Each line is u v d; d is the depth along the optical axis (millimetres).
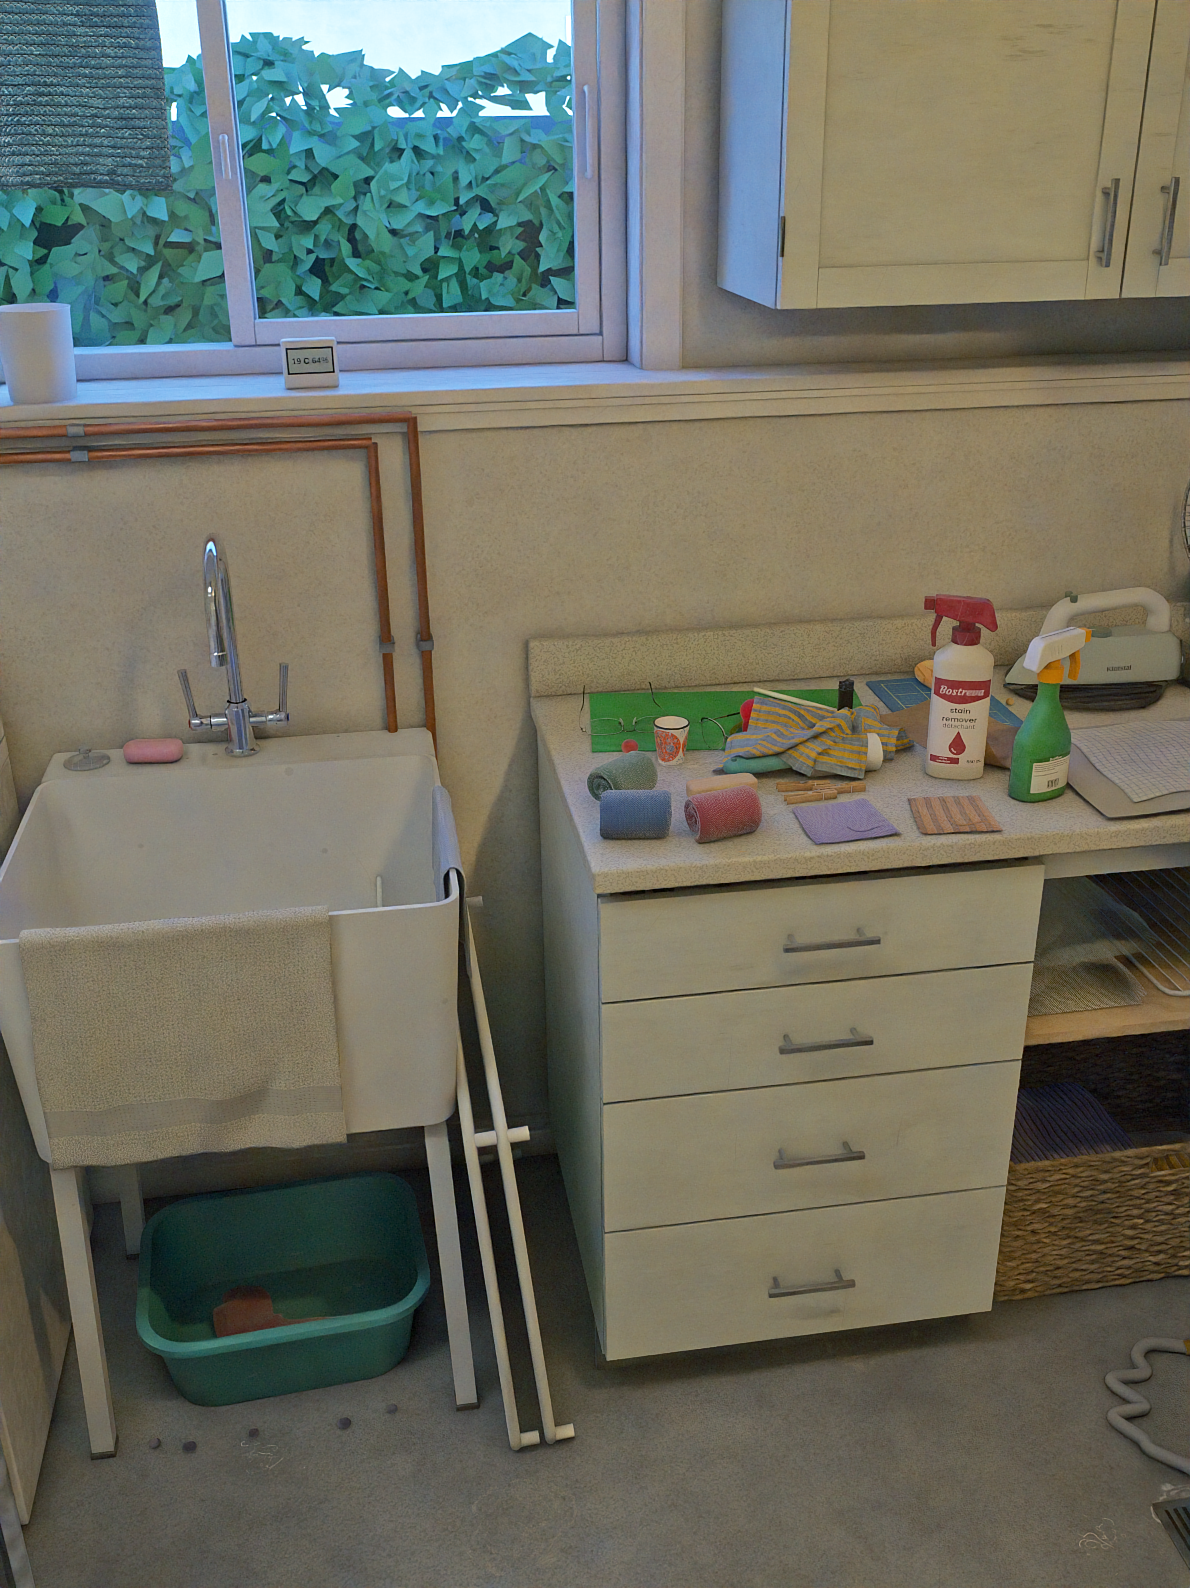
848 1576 1961
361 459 2229
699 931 1913
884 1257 2185
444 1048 1947
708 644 2401
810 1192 2114
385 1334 2238
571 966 2212
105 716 2323
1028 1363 2293
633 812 1883
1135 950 2338
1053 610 2330
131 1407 2237
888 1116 2081
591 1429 2188
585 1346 2337
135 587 2251
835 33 1869
